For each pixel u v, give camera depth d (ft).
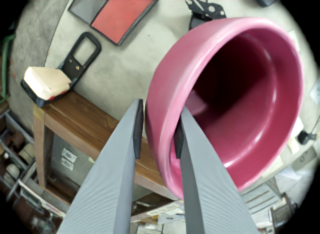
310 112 0.769
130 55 0.833
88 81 0.965
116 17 0.673
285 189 5.342
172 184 0.256
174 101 0.186
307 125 0.838
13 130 5.122
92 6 0.667
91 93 1.015
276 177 4.785
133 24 0.716
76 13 0.693
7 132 5.565
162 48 0.786
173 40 0.751
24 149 4.902
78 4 0.657
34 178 5.469
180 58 0.200
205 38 0.173
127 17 0.669
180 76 0.182
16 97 4.519
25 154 4.771
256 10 0.541
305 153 1.113
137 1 0.612
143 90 0.947
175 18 0.679
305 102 0.744
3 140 5.131
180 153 0.211
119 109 1.054
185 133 0.188
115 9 0.646
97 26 0.709
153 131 0.240
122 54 0.836
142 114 0.271
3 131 5.370
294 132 0.808
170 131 0.201
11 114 5.261
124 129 0.196
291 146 0.698
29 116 4.959
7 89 4.381
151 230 5.461
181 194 0.282
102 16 0.673
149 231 5.374
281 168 1.164
